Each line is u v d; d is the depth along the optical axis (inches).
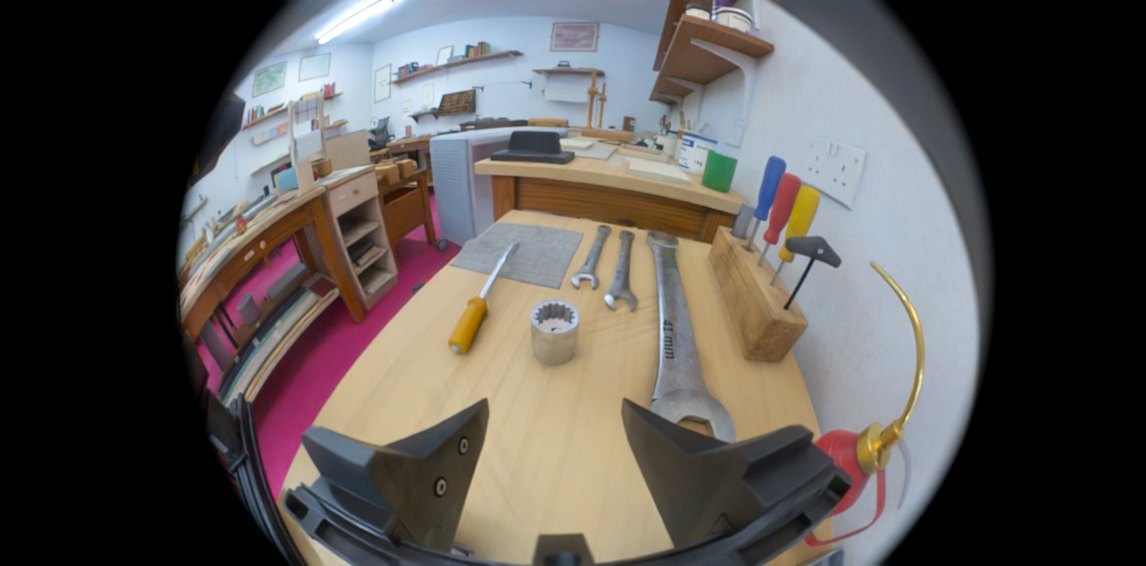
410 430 6.28
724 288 14.23
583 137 55.21
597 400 8.49
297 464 2.88
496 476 5.79
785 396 8.44
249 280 41.31
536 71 87.10
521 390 8.49
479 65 91.43
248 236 12.49
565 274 14.67
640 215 24.61
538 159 22.22
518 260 15.37
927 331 2.61
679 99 57.91
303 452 3.47
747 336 10.41
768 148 16.87
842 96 6.45
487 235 17.73
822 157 9.61
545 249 16.51
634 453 3.65
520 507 5.11
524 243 17.18
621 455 6.82
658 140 40.47
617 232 20.09
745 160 21.78
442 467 2.26
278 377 24.10
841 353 7.72
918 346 1.98
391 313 49.50
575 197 24.84
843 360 7.45
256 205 23.52
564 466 6.39
